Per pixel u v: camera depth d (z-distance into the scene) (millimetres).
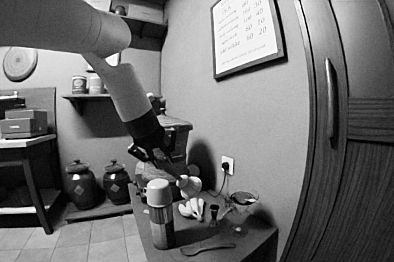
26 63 853
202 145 942
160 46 1689
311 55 337
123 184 1233
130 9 1181
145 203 667
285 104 443
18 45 59
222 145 764
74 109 1235
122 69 222
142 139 314
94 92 1171
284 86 439
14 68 780
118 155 1523
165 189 379
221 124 764
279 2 383
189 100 1072
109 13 163
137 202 670
